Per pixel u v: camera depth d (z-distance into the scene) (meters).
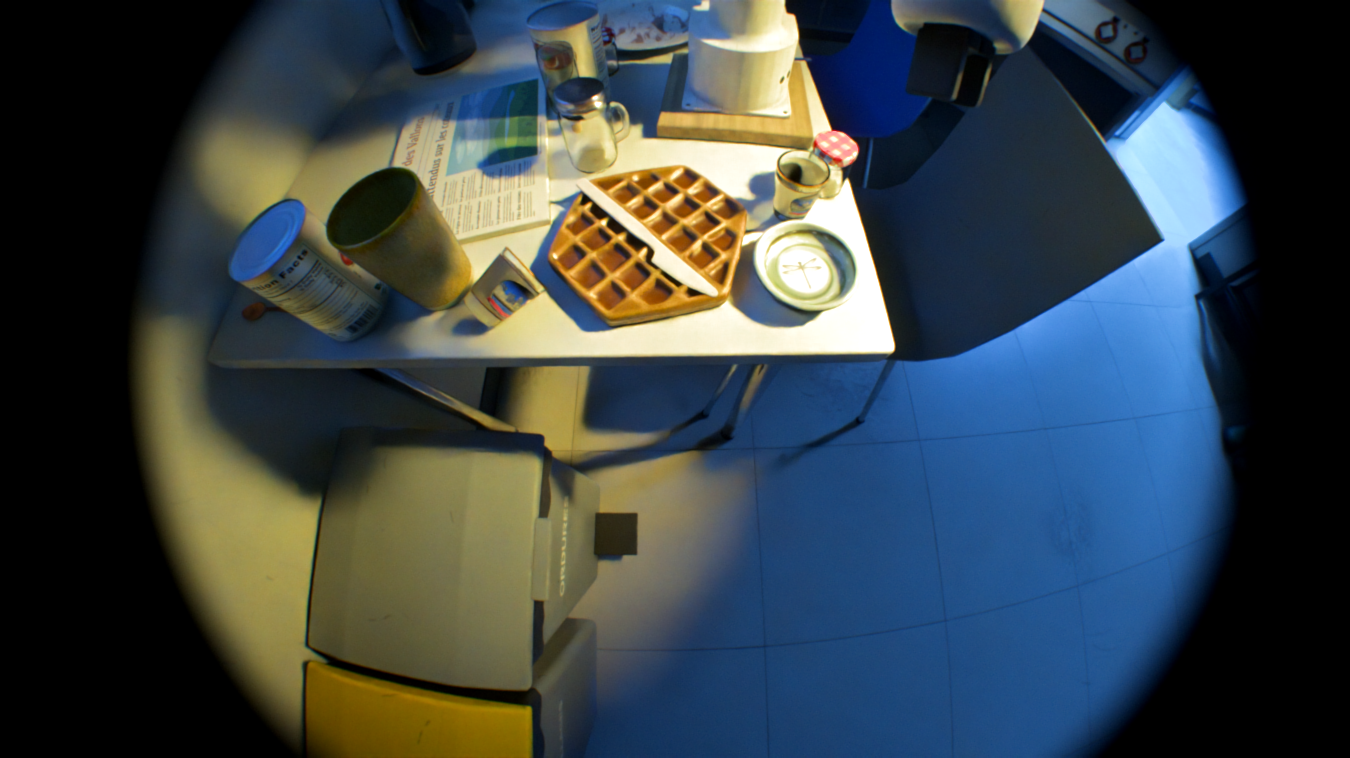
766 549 0.903
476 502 0.430
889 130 0.869
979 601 0.840
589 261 0.320
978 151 0.560
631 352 0.305
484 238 0.348
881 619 0.833
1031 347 1.142
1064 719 0.689
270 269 0.205
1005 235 0.509
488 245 0.347
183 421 0.264
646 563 0.886
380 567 0.389
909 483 0.969
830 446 1.008
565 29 0.322
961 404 1.059
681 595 0.858
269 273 0.206
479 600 0.388
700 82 0.386
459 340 0.307
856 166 1.450
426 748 0.309
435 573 0.392
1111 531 0.894
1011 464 0.986
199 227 0.277
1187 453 0.984
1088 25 0.835
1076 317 1.199
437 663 0.351
